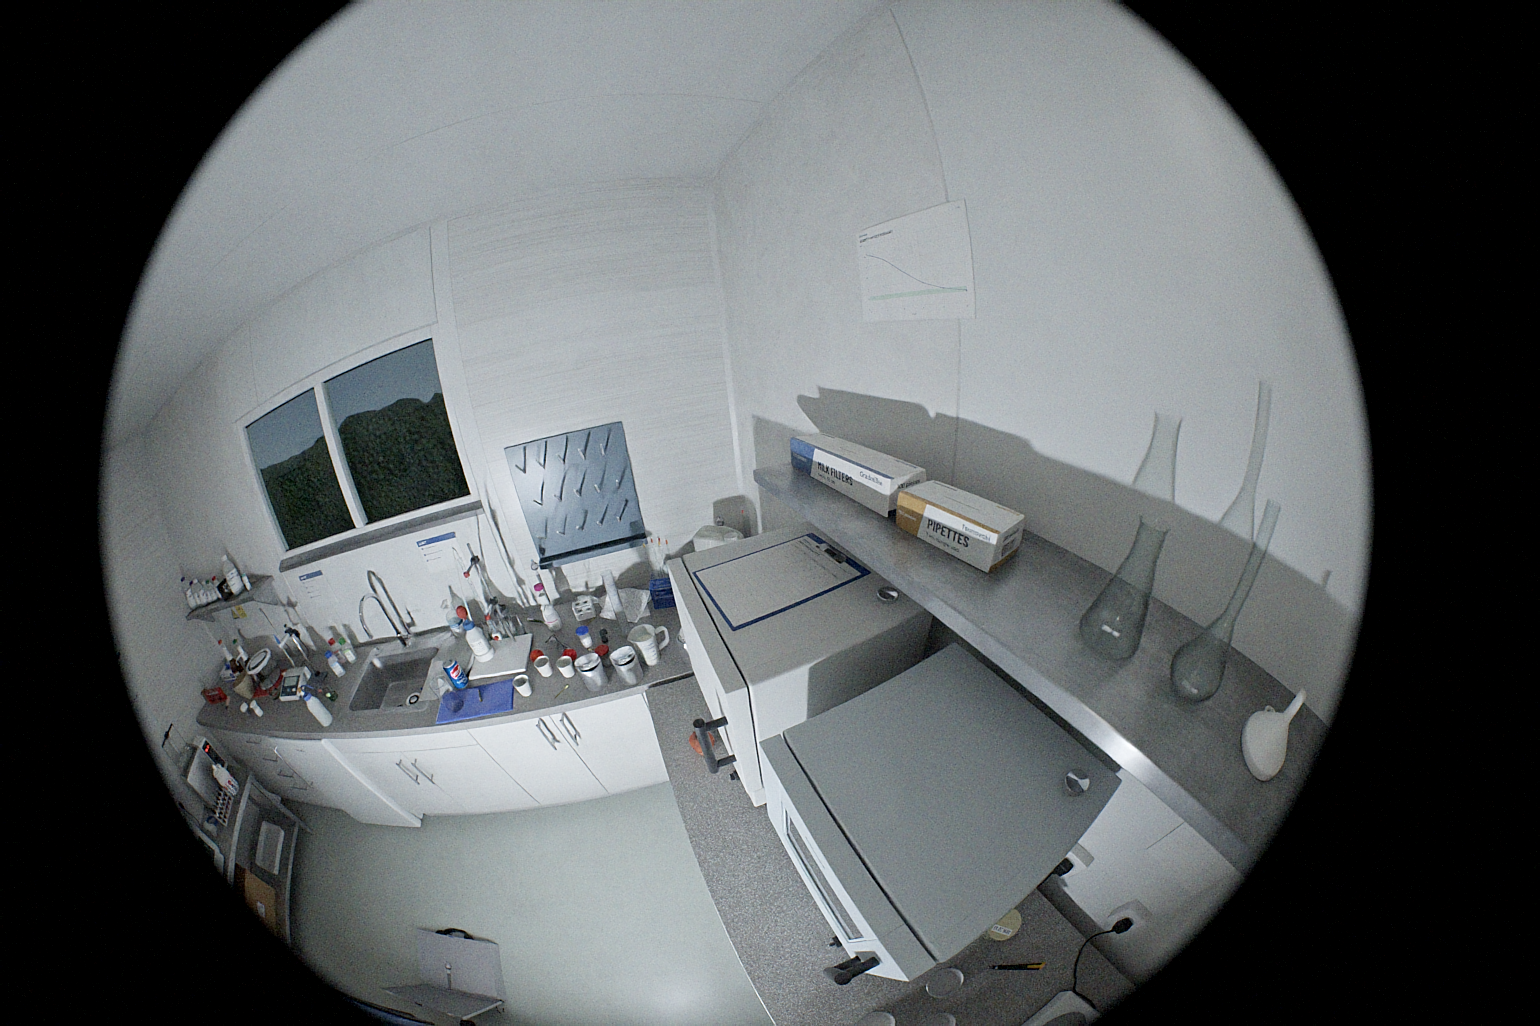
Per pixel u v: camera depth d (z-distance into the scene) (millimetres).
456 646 1326
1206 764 87
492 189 884
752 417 1498
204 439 562
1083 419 370
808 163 698
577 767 1263
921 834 314
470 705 1040
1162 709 165
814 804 389
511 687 1138
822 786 411
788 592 744
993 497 557
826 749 465
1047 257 334
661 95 614
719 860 615
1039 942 210
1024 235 350
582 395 1399
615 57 417
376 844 847
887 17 258
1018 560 433
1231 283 102
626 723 1256
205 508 634
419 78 225
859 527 580
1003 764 367
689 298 1407
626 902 964
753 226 1051
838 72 454
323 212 444
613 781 1367
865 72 403
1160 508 278
